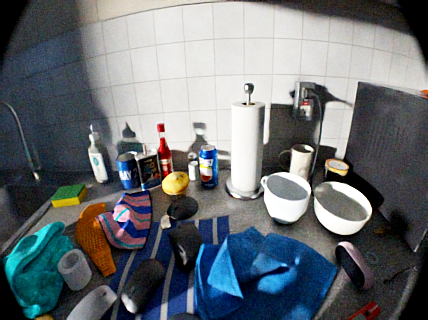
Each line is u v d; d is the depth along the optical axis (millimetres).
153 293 309
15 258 270
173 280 336
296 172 597
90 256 364
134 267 359
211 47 548
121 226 440
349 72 545
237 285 286
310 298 277
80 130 672
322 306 269
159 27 529
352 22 482
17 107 638
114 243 393
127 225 418
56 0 486
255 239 409
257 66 563
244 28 521
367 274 261
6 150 730
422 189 283
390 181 382
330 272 316
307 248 367
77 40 541
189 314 269
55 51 552
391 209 375
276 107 609
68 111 642
